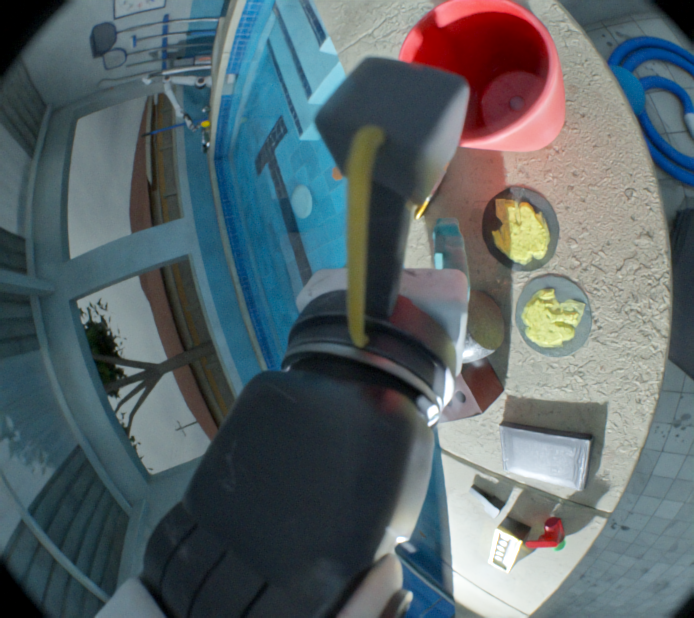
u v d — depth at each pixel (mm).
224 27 693
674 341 313
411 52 106
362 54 222
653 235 87
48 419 956
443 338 79
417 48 103
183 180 2045
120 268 1759
